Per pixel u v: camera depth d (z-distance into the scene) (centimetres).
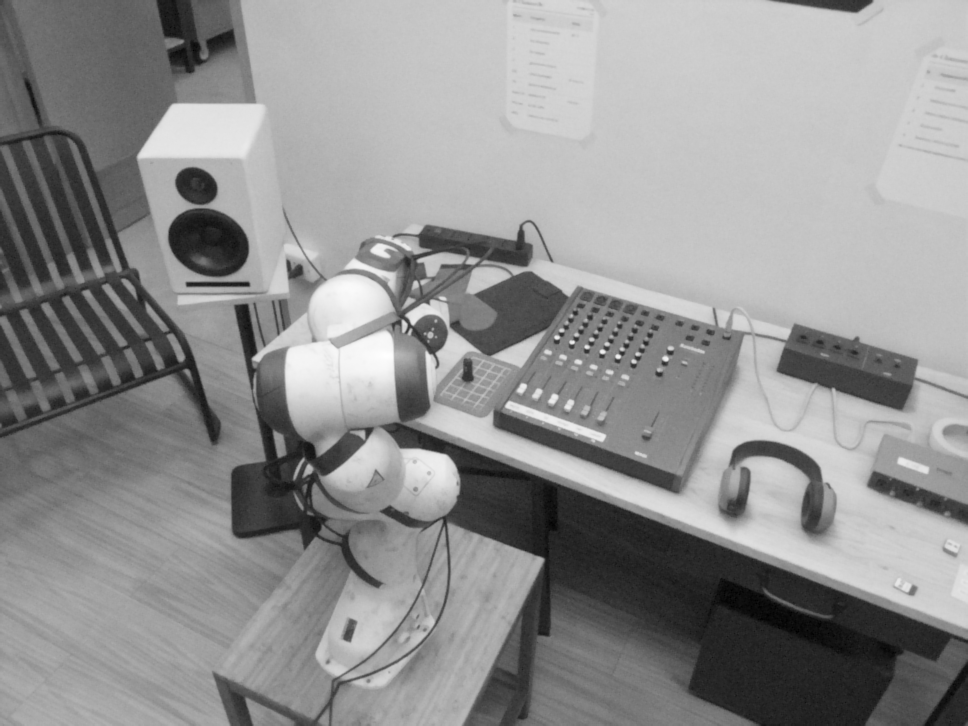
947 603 132.1
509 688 189.5
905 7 147.0
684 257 194.9
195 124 176.1
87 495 247.1
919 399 170.3
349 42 204.8
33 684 200.3
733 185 179.6
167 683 201.1
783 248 182.3
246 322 205.5
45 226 260.8
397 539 130.8
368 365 97.7
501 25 183.9
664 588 224.7
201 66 524.8
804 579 141.0
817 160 168.6
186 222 174.0
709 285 195.9
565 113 188.5
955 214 162.0
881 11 149.0
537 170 200.2
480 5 183.6
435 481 126.1
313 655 144.5
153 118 363.1
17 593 220.2
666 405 158.4
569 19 176.0
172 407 277.6
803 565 137.4
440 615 136.8
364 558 134.4
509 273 204.2
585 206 199.6
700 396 159.8
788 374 175.9
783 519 145.0
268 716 195.1
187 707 196.5
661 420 155.7
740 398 169.7
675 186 186.0
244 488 245.9
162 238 176.4
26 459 258.1
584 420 156.3
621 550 234.4
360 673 140.9
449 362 177.2
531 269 206.2
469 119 201.1
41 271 262.9
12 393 281.8
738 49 163.8
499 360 177.6
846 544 140.9
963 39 145.6
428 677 141.6
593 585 225.1
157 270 342.1
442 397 168.0
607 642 211.7
